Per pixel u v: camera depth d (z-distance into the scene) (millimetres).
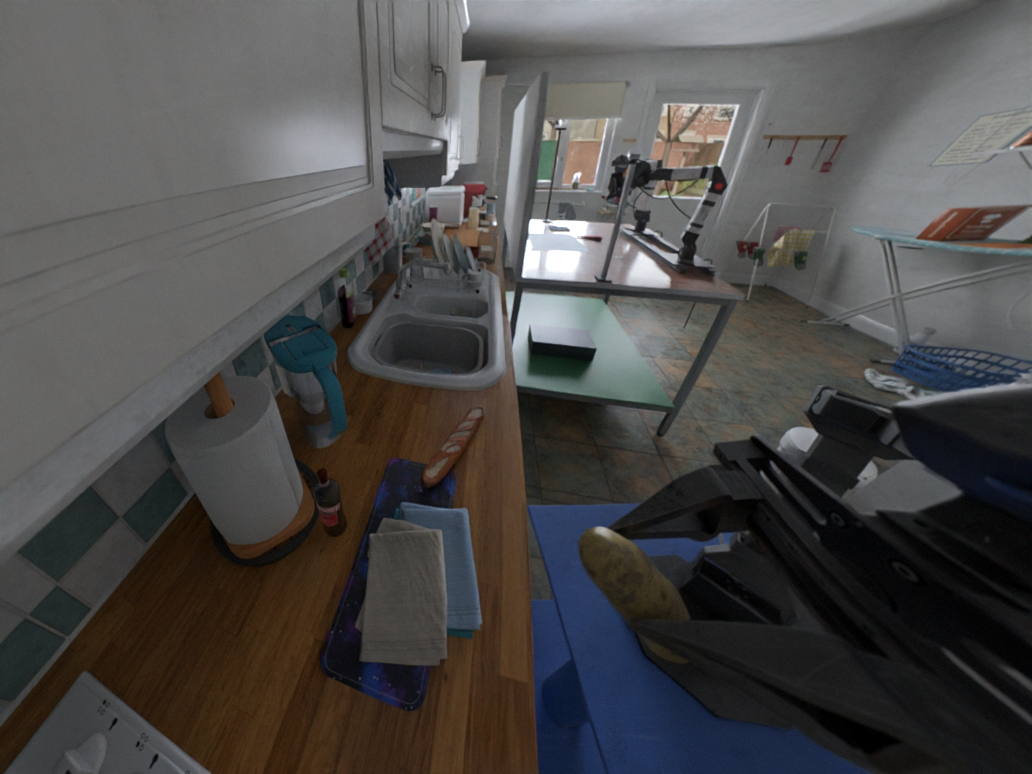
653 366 2116
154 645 355
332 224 359
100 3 116
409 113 645
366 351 955
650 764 311
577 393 1641
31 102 101
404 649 346
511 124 3358
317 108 299
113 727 278
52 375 119
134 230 151
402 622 368
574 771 656
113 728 277
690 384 1404
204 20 166
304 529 484
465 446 610
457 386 787
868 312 2219
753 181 2821
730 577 368
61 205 116
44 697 306
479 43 2604
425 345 1162
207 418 395
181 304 180
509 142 3448
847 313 2358
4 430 103
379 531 482
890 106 2184
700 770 307
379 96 462
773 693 109
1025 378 1436
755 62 2418
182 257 178
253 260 237
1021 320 1643
